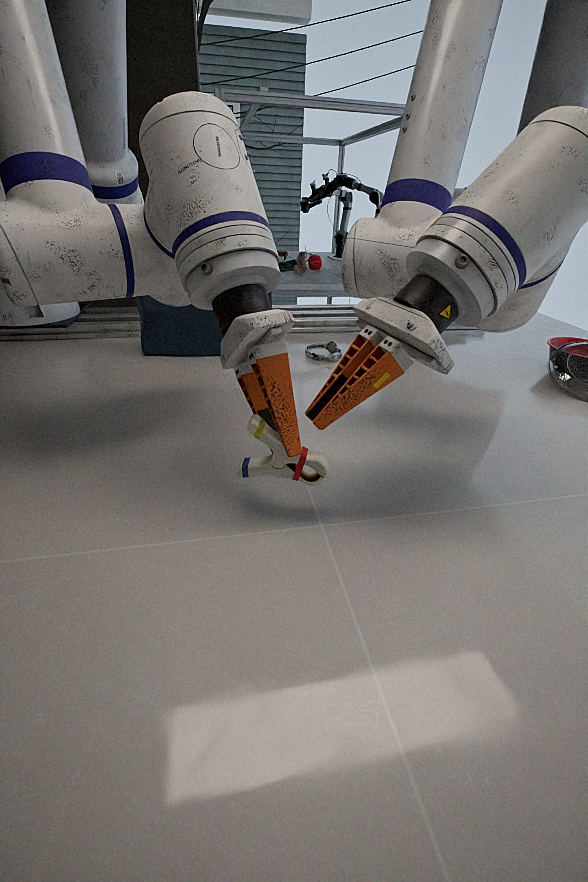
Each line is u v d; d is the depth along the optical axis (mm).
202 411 619
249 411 624
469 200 337
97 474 474
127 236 424
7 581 341
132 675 279
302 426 590
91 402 632
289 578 355
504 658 299
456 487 477
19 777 227
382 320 372
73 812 215
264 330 341
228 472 487
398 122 2128
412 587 352
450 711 266
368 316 393
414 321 344
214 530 403
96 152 738
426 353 341
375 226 490
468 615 329
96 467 486
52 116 391
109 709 260
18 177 387
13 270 383
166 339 795
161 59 1505
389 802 224
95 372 735
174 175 350
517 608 336
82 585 341
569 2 551
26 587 337
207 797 223
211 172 346
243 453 523
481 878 198
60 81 404
